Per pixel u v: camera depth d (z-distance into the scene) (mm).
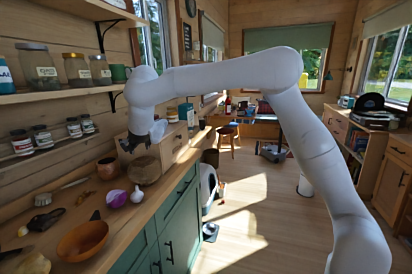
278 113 438
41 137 714
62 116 831
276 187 2287
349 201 425
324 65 3675
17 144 653
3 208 655
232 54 4093
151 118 528
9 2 654
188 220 1156
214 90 404
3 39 644
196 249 1345
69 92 651
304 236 1607
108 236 587
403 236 1550
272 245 1532
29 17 706
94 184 863
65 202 748
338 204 438
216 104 3391
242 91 4238
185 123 1150
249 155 3168
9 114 667
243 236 1622
